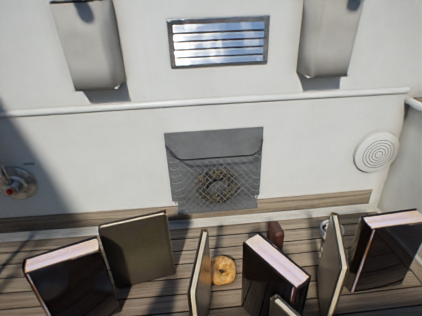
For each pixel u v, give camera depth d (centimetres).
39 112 81.2
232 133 90.1
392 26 78.4
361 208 110.9
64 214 100.2
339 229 69.5
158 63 78.2
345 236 98.4
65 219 101.2
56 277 64.1
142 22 72.8
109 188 96.8
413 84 87.5
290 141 93.7
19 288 84.6
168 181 97.4
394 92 87.5
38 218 100.0
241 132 90.2
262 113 88.0
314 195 105.4
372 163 98.8
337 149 96.8
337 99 87.8
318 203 107.5
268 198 104.5
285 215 109.1
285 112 88.5
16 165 89.6
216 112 86.6
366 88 86.8
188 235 101.3
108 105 82.3
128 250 77.9
